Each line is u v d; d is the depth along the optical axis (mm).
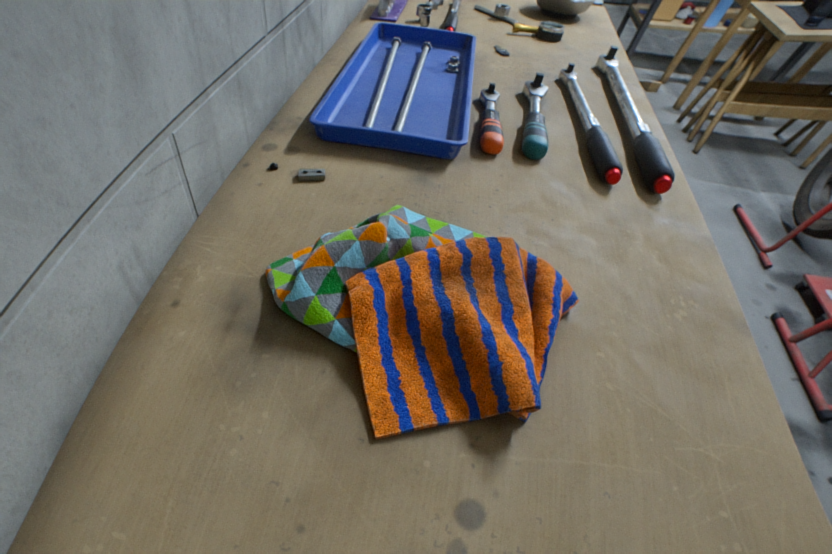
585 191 459
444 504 271
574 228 420
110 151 262
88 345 293
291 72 535
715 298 379
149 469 276
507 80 624
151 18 262
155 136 304
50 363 257
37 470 261
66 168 229
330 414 301
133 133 278
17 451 240
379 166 460
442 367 313
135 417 295
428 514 267
